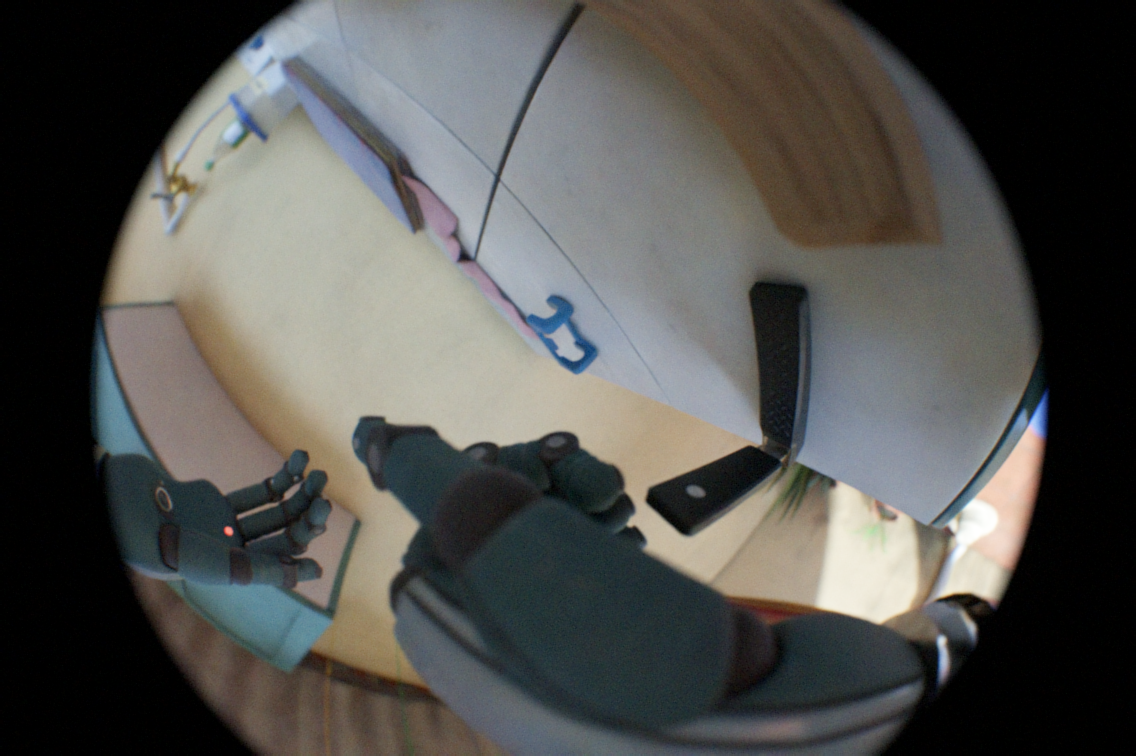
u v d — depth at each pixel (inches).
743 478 2.60
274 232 9.36
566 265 5.56
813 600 29.50
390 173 6.13
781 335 2.28
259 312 10.52
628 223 3.17
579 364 8.48
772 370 2.68
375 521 18.05
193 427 5.46
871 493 2.34
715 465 2.89
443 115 3.04
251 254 8.74
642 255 3.53
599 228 3.70
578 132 2.23
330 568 11.07
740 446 36.06
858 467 2.45
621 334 6.39
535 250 6.02
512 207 4.92
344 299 13.77
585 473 2.22
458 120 3.03
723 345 3.68
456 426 19.31
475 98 2.34
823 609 12.72
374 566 18.67
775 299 2.08
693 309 3.63
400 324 15.97
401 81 2.26
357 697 14.46
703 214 2.20
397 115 3.59
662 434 27.87
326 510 3.73
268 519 2.95
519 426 21.32
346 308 14.00
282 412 13.05
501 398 20.20
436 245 15.30
